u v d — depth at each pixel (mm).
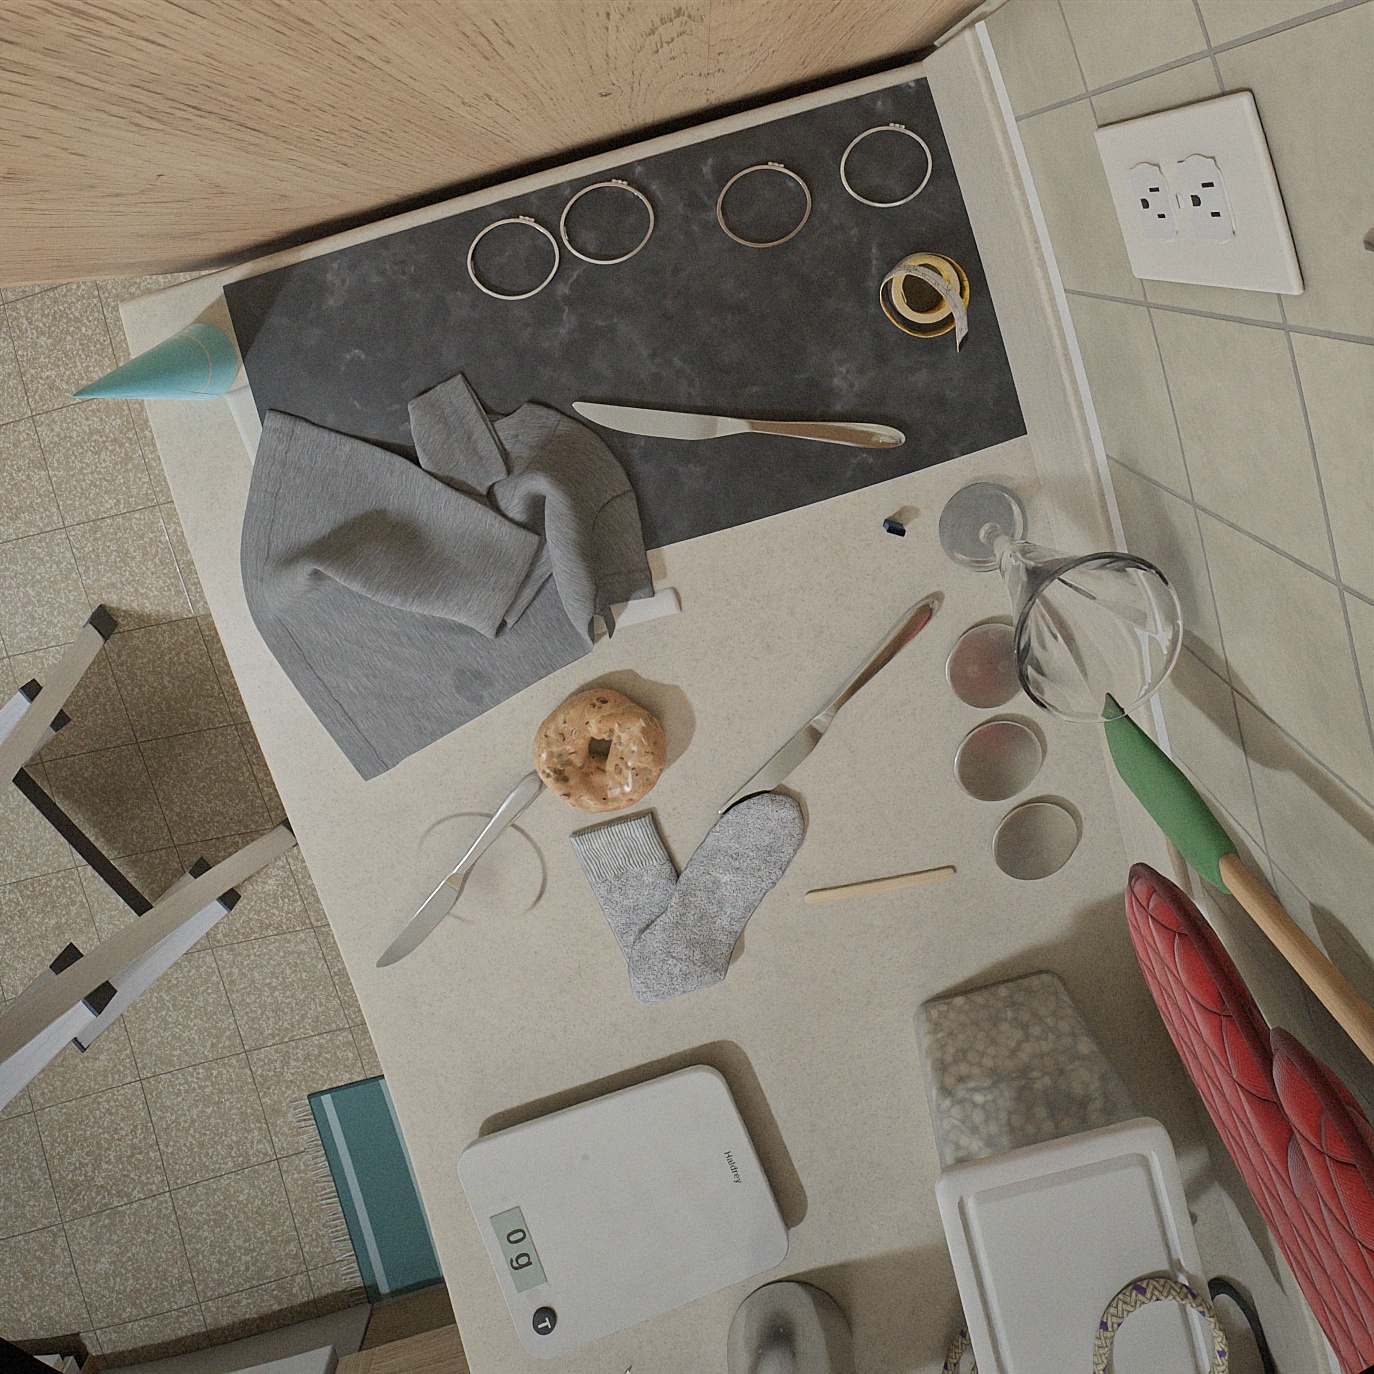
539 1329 521
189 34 187
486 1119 547
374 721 556
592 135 560
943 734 558
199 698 1448
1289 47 233
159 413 566
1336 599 270
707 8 318
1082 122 387
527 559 532
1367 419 237
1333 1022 339
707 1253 526
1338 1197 261
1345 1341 285
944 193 571
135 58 189
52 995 945
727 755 558
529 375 566
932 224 570
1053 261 467
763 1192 527
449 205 572
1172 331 352
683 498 564
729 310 568
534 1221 527
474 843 547
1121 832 551
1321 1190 270
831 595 562
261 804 1440
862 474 564
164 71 204
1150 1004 550
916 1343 541
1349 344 239
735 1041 549
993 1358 422
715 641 561
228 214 434
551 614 558
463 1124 546
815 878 554
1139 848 519
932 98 573
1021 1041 500
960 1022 525
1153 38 307
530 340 567
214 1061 1420
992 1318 426
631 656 561
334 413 565
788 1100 547
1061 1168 430
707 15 329
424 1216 1404
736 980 551
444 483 547
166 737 1445
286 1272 1405
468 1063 548
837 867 555
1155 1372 422
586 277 569
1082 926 552
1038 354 502
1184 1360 422
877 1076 548
